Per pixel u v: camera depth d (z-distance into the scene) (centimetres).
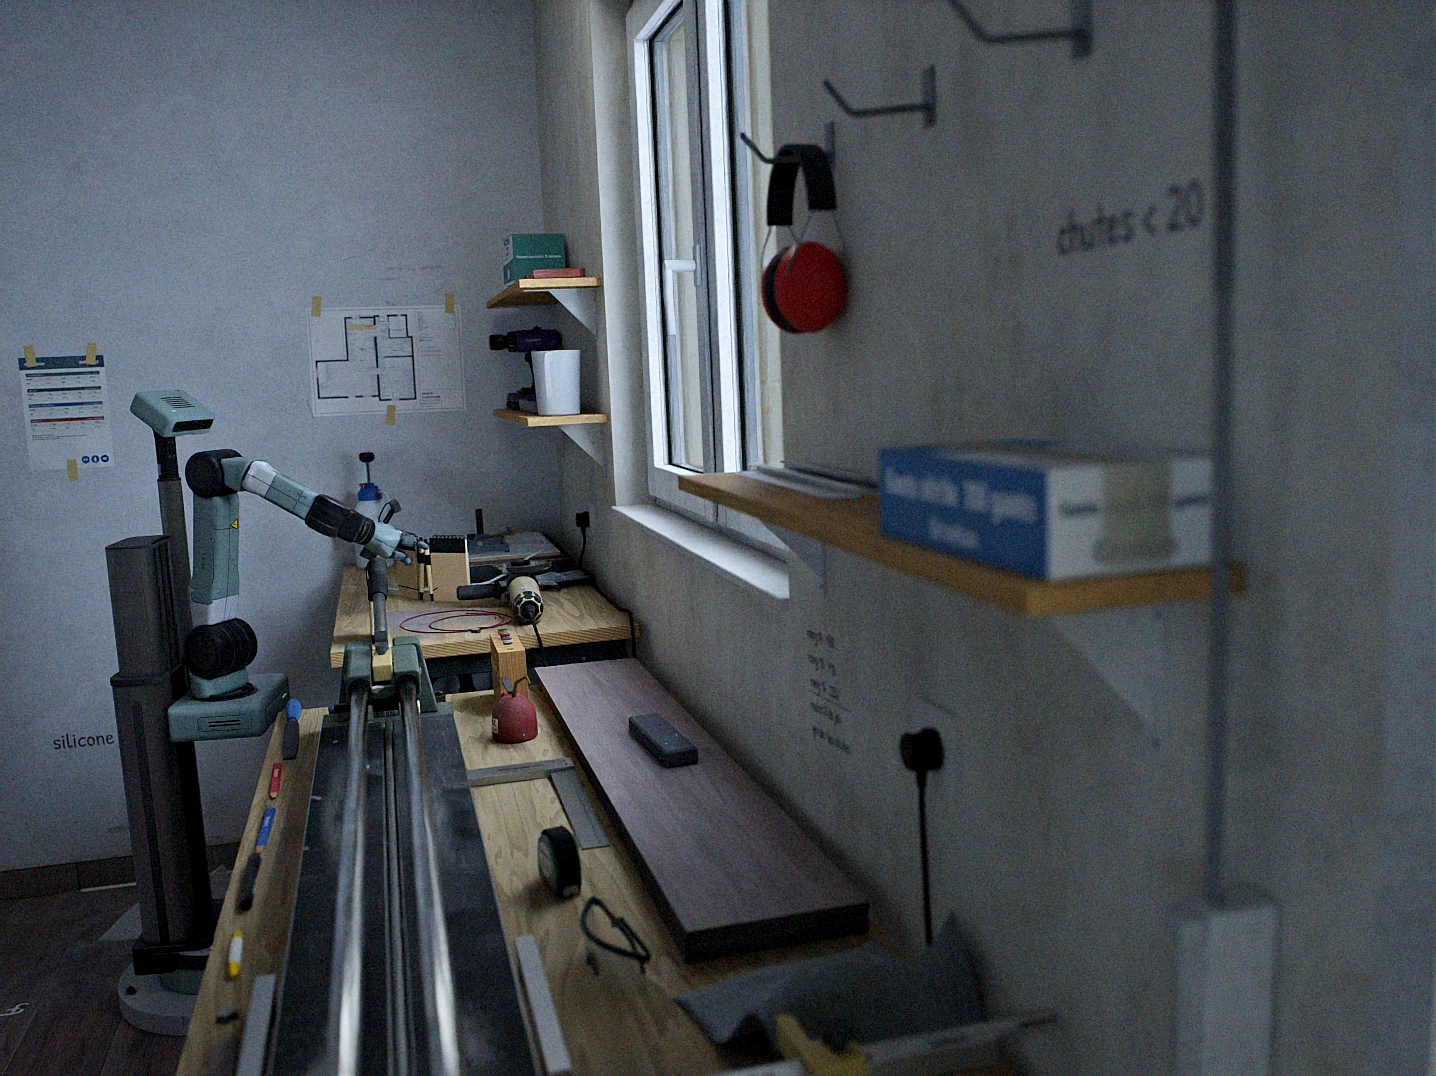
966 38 102.0
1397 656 62.6
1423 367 59.5
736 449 210.8
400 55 334.5
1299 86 66.2
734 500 126.4
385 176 337.5
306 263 334.9
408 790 139.7
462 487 353.8
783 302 130.5
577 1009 117.6
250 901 142.5
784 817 155.5
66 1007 274.1
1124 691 82.7
